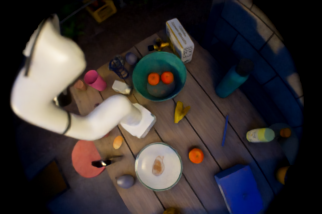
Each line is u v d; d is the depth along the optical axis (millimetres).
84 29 1804
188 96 626
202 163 554
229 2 724
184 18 1630
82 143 933
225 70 944
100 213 1229
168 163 566
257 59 820
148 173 567
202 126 589
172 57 588
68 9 1885
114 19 1770
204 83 630
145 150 581
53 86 203
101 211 1233
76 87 667
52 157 1424
